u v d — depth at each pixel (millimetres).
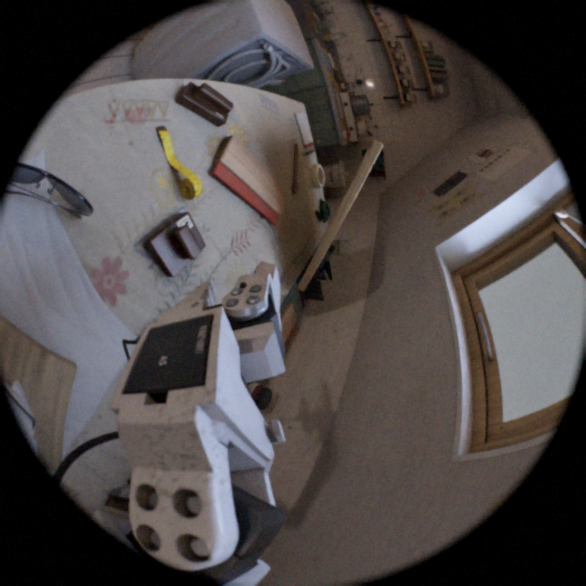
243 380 74
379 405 380
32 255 81
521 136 241
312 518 231
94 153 121
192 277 312
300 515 253
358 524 167
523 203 279
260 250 479
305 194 678
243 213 406
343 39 715
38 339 90
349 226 1339
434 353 351
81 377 140
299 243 673
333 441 395
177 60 369
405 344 447
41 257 93
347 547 128
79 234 137
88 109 78
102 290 176
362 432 357
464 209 518
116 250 188
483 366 314
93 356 161
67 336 129
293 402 525
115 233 183
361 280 868
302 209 668
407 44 517
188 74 434
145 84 128
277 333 91
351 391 488
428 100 895
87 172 123
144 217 217
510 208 325
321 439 422
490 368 293
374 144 265
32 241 78
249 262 447
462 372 262
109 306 186
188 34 249
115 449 158
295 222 630
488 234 428
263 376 84
